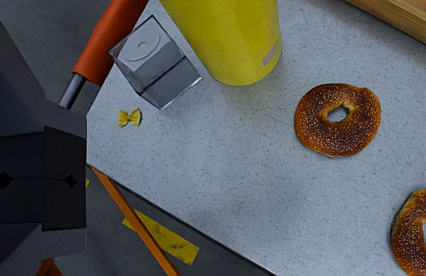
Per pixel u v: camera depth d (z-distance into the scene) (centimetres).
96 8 156.8
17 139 6.8
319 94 45.6
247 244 47.0
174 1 30.9
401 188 43.9
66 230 7.0
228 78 48.6
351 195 45.1
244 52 41.0
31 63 159.8
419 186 43.5
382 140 45.4
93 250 137.2
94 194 141.2
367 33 48.2
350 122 44.3
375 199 44.4
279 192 47.3
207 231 48.5
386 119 45.8
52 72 156.2
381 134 45.6
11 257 5.5
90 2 158.2
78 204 7.5
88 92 150.0
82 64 58.1
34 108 6.4
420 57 46.1
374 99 44.6
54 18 161.3
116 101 55.2
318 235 45.2
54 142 7.0
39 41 161.0
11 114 6.3
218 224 48.3
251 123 49.7
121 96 55.1
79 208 7.5
